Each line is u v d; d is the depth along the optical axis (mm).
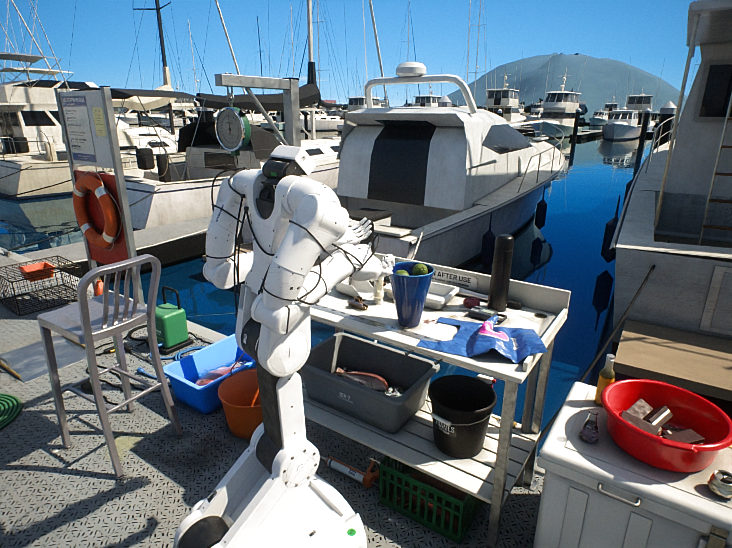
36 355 3414
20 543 1951
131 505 2131
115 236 3823
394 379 2459
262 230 1309
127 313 2230
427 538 1971
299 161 1262
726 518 1341
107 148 3611
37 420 2714
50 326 2195
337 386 2233
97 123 3594
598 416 1782
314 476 1864
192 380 3011
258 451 1549
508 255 1938
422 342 1745
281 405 1430
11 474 2310
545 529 1709
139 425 2674
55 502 2145
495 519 1788
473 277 2179
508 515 2086
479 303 2053
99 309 2367
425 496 1980
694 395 1681
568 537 1657
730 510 1366
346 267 1328
